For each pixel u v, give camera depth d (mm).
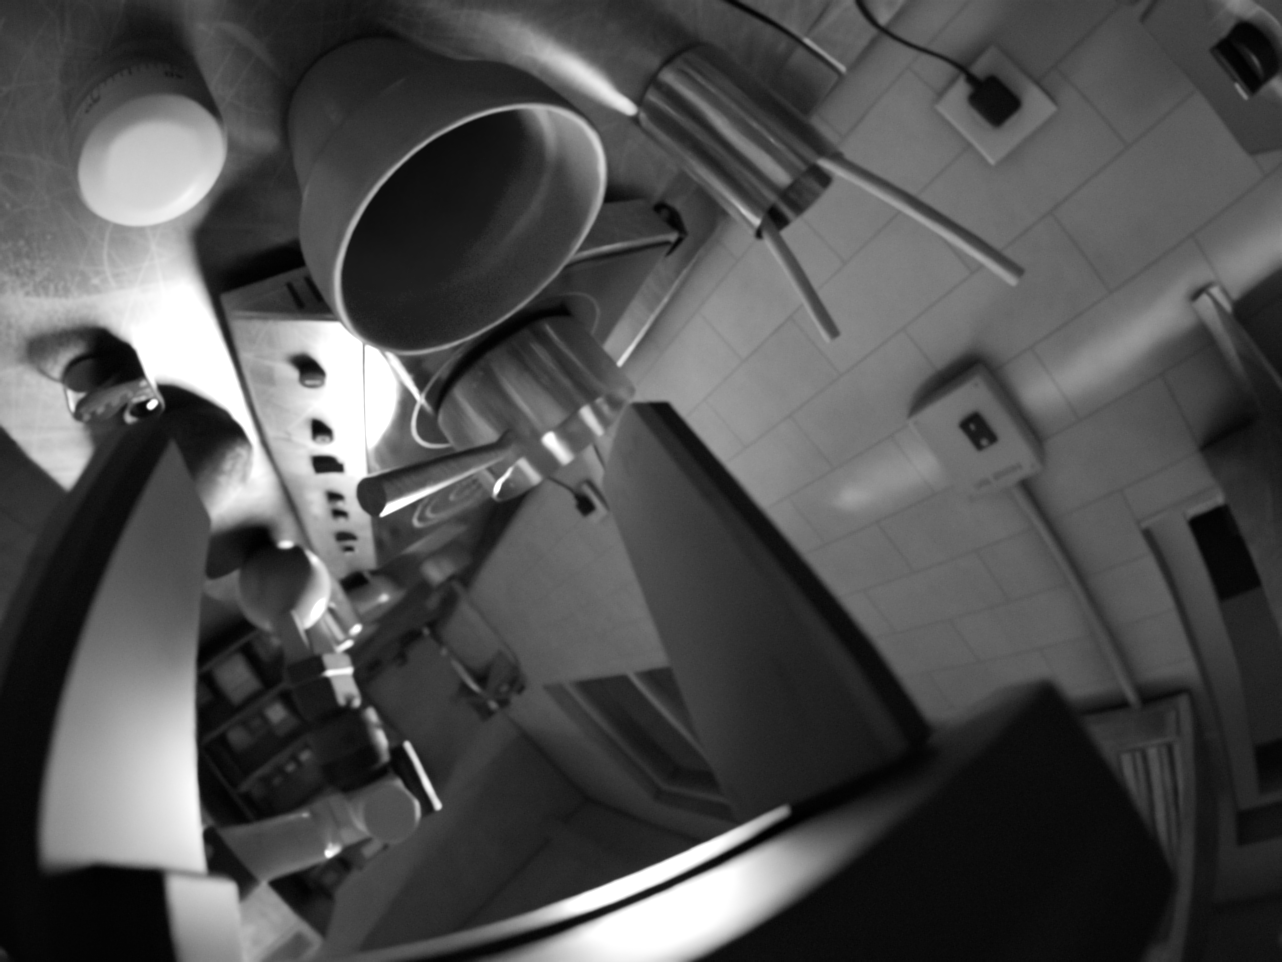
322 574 520
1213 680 438
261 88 147
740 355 651
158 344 208
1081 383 394
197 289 206
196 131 106
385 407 347
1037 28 259
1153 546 428
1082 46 244
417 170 242
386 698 3080
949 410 459
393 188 239
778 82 418
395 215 238
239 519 421
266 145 174
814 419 627
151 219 118
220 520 394
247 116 154
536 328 399
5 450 636
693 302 655
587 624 1447
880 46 354
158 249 167
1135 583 427
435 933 2395
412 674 3254
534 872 2779
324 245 139
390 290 221
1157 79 215
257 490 412
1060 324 384
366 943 2141
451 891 2612
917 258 448
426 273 241
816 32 366
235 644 2446
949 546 582
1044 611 525
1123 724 459
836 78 383
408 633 2466
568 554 1281
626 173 427
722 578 55
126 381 192
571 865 2622
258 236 214
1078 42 244
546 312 411
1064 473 444
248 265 224
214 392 276
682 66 311
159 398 215
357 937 2136
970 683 655
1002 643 588
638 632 1257
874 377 546
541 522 1288
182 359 232
